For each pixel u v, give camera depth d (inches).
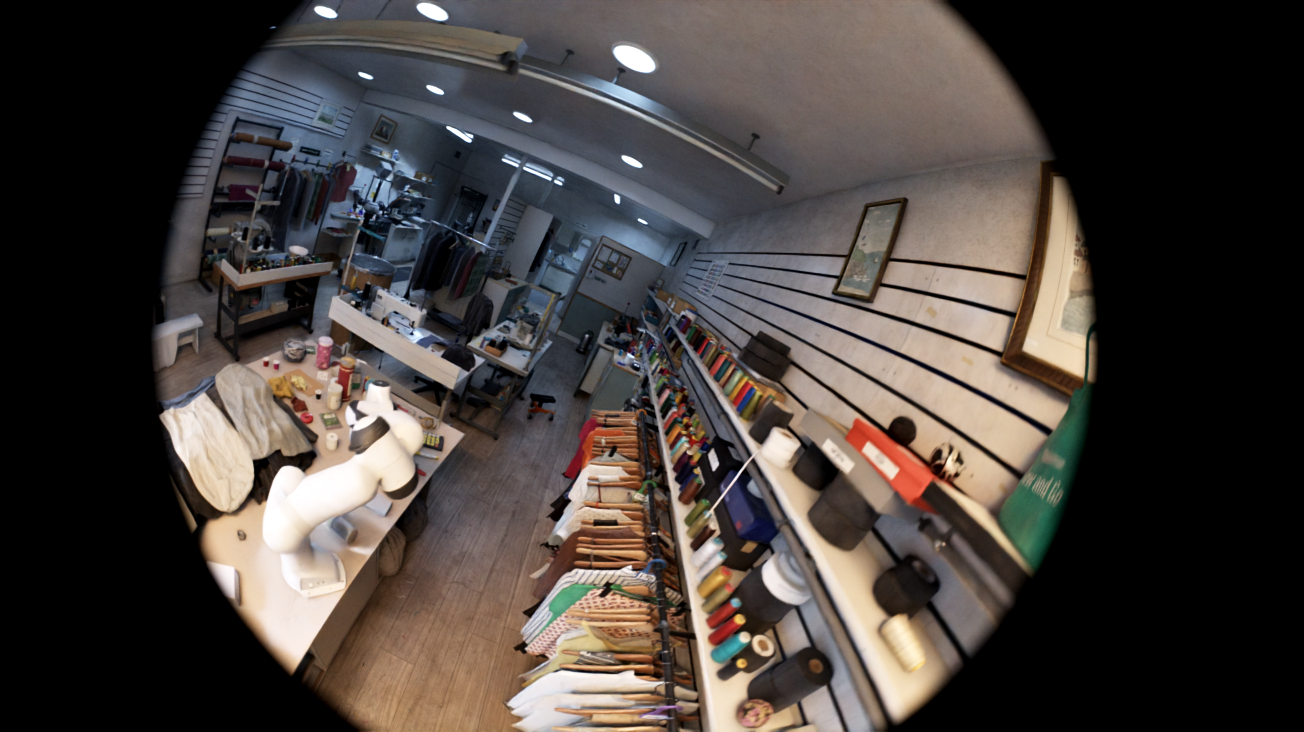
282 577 21.11
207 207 69.25
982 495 15.80
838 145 44.31
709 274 127.36
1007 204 19.65
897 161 37.52
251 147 80.32
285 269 82.24
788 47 29.41
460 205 303.04
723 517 40.64
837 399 39.20
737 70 39.83
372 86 125.42
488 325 124.97
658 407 80.16
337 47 31.87
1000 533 9.69
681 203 150.13
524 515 94.88
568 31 45.50
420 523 62.75
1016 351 16.42
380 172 155.01
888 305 36.28
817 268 56.79
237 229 63.53
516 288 202.30
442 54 32.51
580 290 268.95
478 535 79.64
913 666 9.21
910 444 25.71
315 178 126.60
